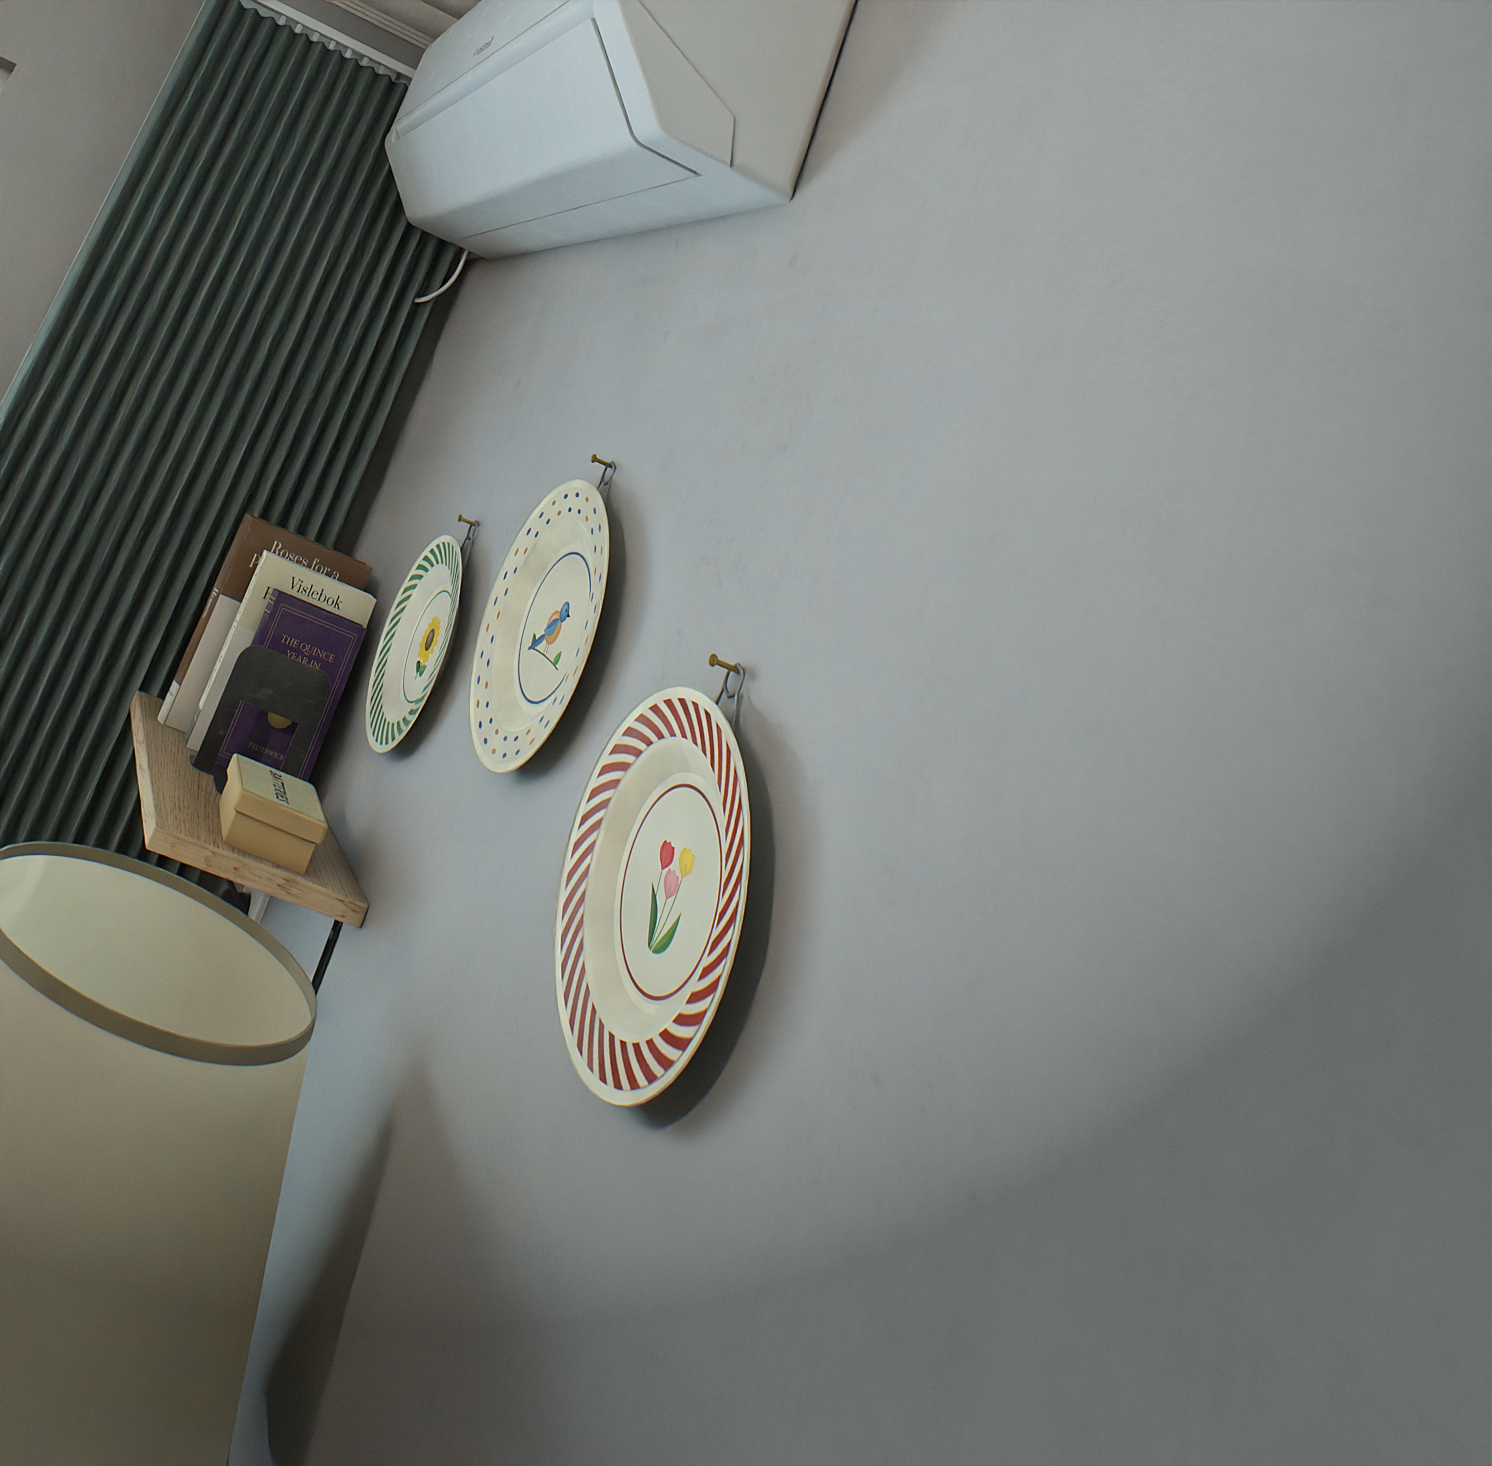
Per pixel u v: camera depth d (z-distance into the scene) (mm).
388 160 1766
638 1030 680
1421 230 487
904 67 911
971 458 662
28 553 1550
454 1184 800
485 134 1318
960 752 580
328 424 1689
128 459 1593
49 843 996
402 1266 812
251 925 1012
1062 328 643
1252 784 451
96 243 1633
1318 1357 361
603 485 1061
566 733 928
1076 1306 427
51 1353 716
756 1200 573
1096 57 716
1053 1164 456
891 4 974
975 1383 447
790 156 978
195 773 1269
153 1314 746
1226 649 484
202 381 1643
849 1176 533
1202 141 613
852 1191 528
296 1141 1037
